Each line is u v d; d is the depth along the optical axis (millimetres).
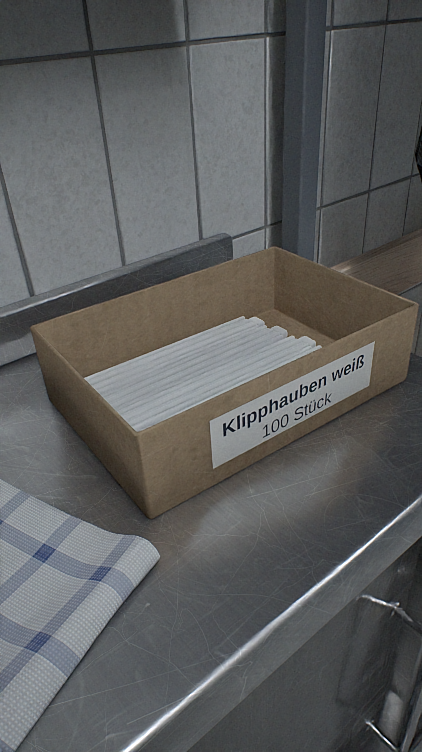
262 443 384
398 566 536
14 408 459
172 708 256
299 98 580
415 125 811
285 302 557
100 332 466
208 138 590
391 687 706
